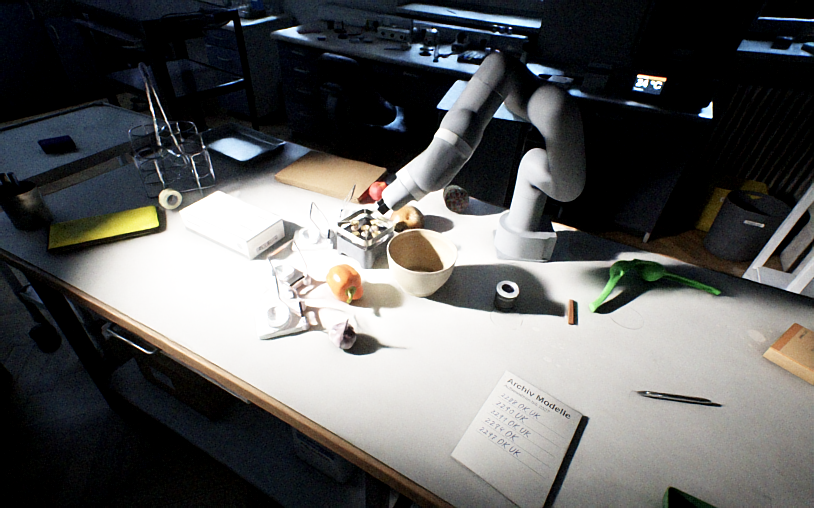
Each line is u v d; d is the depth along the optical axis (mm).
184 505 1446
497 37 2983
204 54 4589
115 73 2736
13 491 1482
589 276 1102
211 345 884
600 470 720
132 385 1546
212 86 2654
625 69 2823
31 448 1587
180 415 1462
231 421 1449
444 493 679
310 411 777
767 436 787
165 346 896
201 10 2394
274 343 893
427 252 1073
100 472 1523
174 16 2274
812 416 825
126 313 945
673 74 2243
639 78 2313
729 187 2803
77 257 1082
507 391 818
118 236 1131
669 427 786
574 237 1234
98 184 1352
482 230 1243
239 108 3811
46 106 3879
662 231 2808
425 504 685
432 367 861
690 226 2866
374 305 989
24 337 1959
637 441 762
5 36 3487
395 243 1030
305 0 3686
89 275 1034
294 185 1389
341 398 799
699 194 3159
